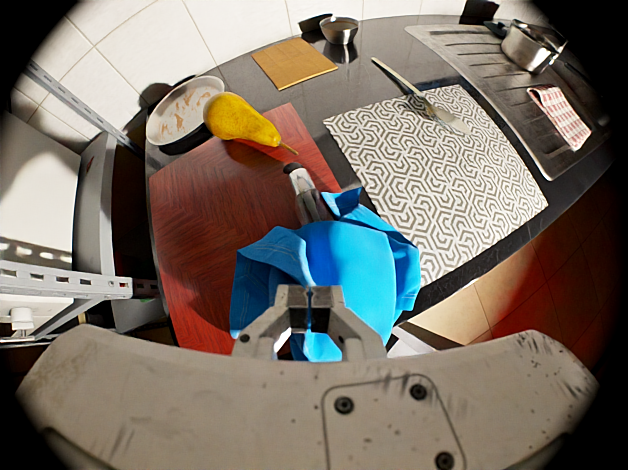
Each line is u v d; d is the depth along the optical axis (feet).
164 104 1.189
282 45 1.197
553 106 0.804
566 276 2.763
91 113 0.937
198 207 0.956
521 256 3.093
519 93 0.901
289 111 1.015
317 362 0.176
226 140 1.027
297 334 0.587
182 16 0.802
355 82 1.027
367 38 1.134
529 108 0.866
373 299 0.642
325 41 1.168
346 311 0.267
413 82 0.984
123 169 1.695
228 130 0.863
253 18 1.008
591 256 2.661
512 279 3.041
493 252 0.733
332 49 1.133
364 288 0.628
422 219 0.808
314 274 0.664
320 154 0.927
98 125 1.075
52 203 0.775
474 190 0.799
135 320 2.149
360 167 0.894
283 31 1.178
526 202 0.744
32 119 0.698
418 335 1.504
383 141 0.910
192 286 0.872
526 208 0.738
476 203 0.786
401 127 0.916
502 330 2.874
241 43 1.163
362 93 1.000
